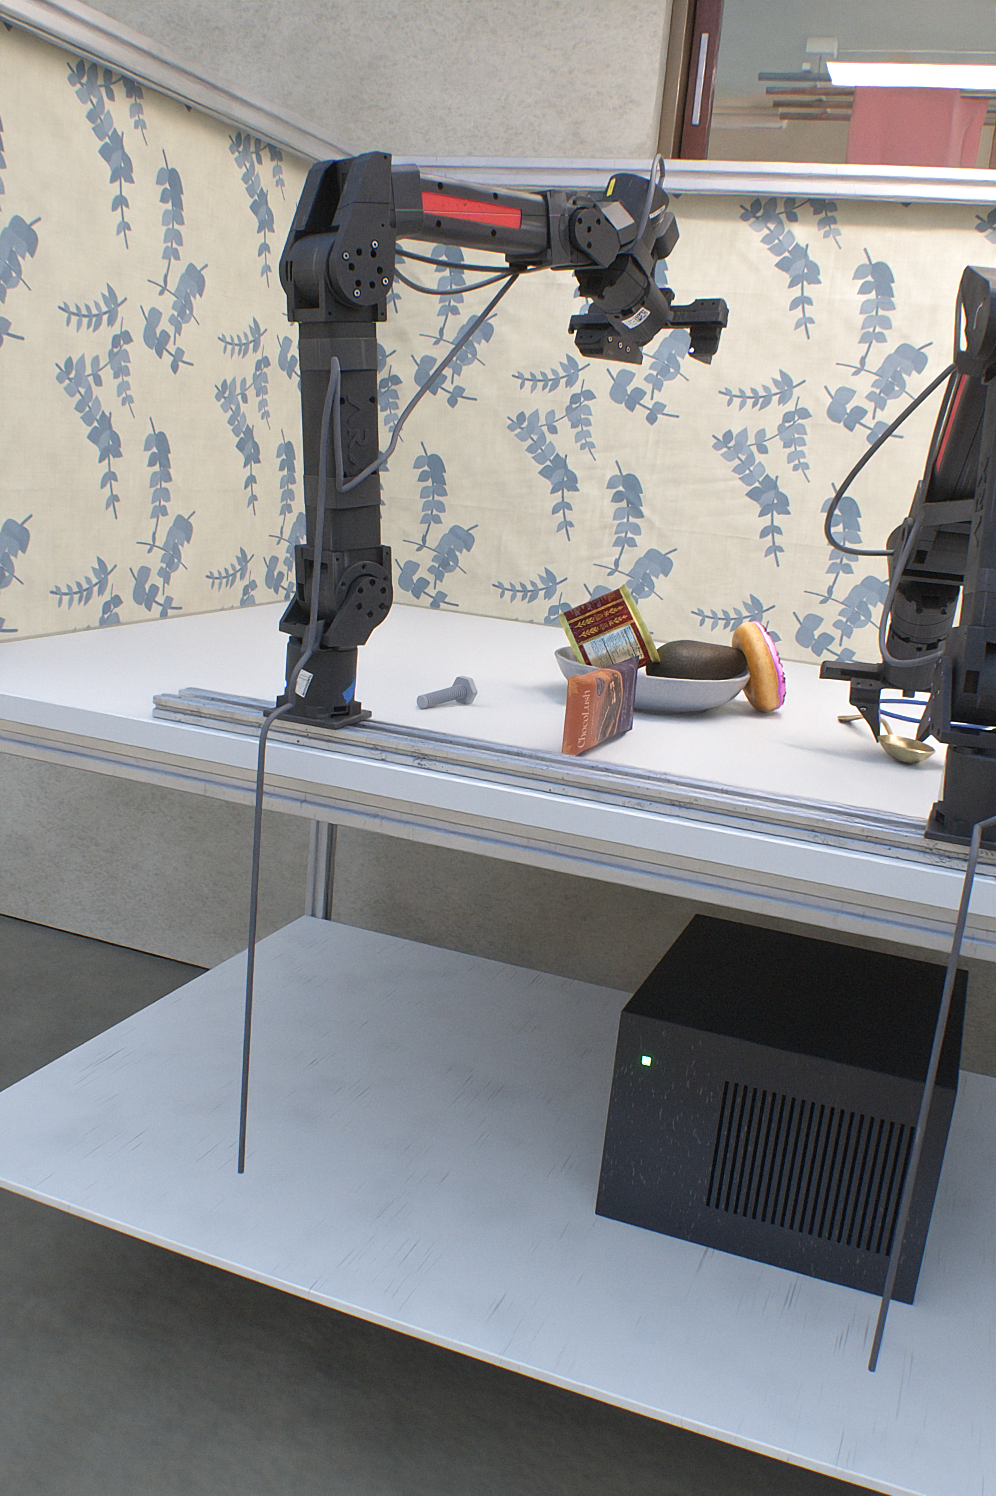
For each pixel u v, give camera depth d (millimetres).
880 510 1824
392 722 1234
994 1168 1602
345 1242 1334
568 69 1994
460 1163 1507
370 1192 1430
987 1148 1651
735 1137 1350
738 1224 1366
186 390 1690
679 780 1031
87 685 1267
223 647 1557
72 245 1442
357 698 1331
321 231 1067
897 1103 1281
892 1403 1164
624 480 1951
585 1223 1410
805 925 2107
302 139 1768
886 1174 1297
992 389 932
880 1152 1296
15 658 1368
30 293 1394
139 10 2229
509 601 2052
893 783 1182
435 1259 1321
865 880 940
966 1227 1465
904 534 1155
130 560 1643
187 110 1586
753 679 1432
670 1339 1230
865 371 1798
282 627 1127
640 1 1937
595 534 1982
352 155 1908
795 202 1791
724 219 1830
